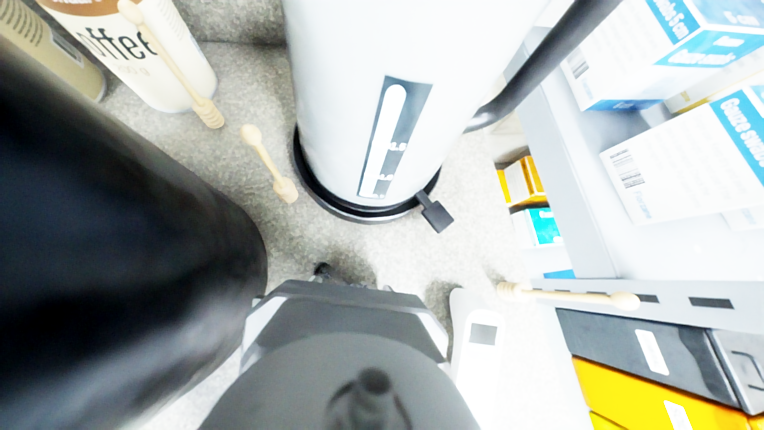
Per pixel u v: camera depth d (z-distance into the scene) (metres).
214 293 0.117
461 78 0.092
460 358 0.180
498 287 0.238
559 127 0.268
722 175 0.184
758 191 0.170
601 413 1.032
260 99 0.260
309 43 0.096
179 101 0.228
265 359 0.056
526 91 0.176
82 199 0.058
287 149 0.248
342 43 0.085
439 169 0.245
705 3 0.195
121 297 0.067
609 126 0.281
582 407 1.097
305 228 0.227
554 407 0.216
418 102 0.099
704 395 0.729
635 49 0.227
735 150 0.177
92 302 0.059
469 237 0.252
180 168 0.123
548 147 0.280
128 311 0.069
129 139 0.088
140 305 0.073
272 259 0.215
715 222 0.263
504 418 0.207
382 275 0.226
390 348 0.056
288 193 0.209
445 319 0.223
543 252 0.702
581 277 0.257
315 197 0.216
